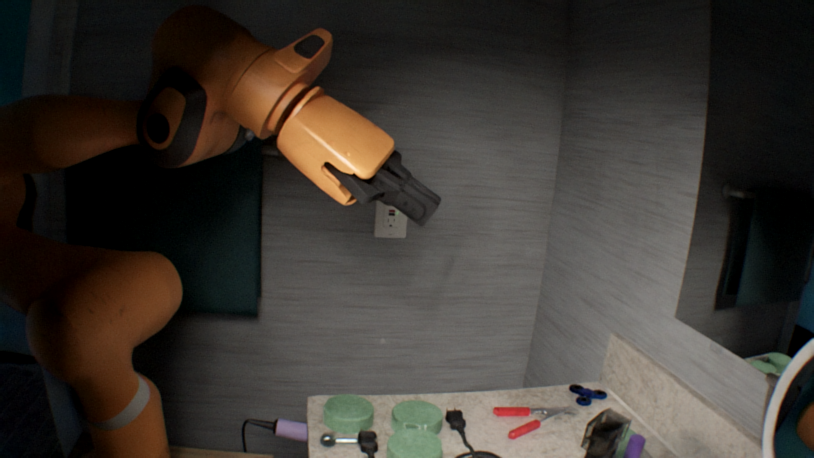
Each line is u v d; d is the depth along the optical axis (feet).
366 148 1.704
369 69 3.429
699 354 2.230
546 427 2.482
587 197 3.417
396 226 3.692
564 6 3.591
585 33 3.399
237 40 1.618
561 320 3.693
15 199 1.979
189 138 1.662
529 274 4.018
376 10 3.342
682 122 2.430
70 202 3.172
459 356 4.055
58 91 2.944
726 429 1.882
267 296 3.636
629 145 2.928
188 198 3.070
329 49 1.761
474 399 2.746
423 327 3.933
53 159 1.787
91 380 1.521
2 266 1.648
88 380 1.510
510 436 2.352
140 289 1.774
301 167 1.669
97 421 1.681
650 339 2.645
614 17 3.018
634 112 2.867
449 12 3.442
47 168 1.812
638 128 2.832
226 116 1.831
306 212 3.562
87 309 1.481
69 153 1.835
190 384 3.660
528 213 3.900
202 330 3.590
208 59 1.584
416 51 3.463
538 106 3.728
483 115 3.660
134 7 2.976
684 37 2.356
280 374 3.788
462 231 3.823
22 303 1.659
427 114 3.579
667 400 2.340
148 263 1.910
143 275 1.832
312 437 2.254
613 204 3.100
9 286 1.641
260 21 3.202
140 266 1.857
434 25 3.444
